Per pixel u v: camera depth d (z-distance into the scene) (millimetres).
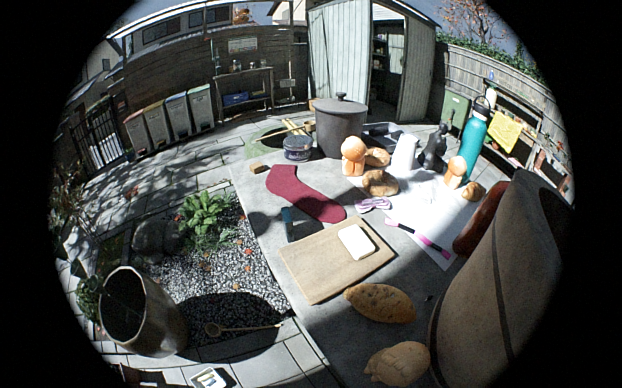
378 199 398
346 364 182
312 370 598
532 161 1420
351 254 300
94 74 3557
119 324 391
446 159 1987
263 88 3136
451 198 421
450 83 2437
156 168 1851
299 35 7567
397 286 271
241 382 515
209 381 466
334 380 552
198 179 1640
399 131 659
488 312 79
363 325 227
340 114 452
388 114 3116
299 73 3257
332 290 257
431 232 347
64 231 879
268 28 2226
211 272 976
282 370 593
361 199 426
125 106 1737
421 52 2110
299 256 301
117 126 1810
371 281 282
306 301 261
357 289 237
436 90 2777
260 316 809
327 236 331
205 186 1559
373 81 3829
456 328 116
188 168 1797
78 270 205
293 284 282
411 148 465
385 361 131
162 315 466
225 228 1226
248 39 2218
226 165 1801
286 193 433
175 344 473
